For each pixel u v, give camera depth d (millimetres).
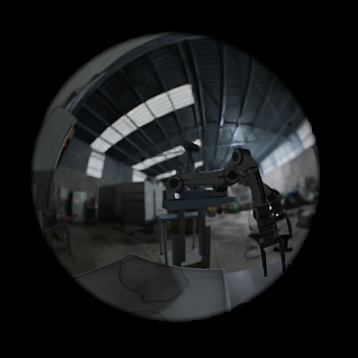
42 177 146
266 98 1824
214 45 813
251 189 325
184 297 90
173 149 6764
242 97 2424
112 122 3281
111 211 4814
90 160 3904
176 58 1474
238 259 1084
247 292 106
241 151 366
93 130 3160
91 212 3500
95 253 1167
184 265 656
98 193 4164
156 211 5286
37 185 116
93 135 3411
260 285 105
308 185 1638
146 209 4515
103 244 1686
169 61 1566
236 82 1908
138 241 2350
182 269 197
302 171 2082
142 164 7409
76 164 3074
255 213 270
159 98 2941
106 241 1911
